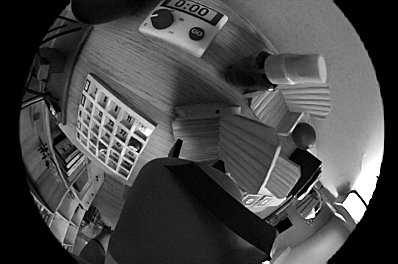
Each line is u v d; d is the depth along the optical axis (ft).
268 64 0.178
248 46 0.368
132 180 0.572
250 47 0.370
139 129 0.439
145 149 0.497
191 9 0.218
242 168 0.365
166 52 0.345
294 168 0.379
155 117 0.444
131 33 0.271
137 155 0.461
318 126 0.611
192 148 0.504
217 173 0.173
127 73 0.348
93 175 2.489
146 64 0.351
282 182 0.450
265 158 0.255
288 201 2.566
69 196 0.952
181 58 0.366
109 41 0.253
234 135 0.382
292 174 0.388
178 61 0.369
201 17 0.240
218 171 0.183
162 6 0.193
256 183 0.297
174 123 0.441
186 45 0.289
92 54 0.247
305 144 0.459
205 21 0.250
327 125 0.463
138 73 0.359
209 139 0.495
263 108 0.475
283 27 0.233
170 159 0.168
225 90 0.441
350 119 0.171
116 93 0.366
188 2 0.199
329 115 0.383
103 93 0.341
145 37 0.298
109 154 0.442
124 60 0.320
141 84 0.380
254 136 0.287
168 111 0.443
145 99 0.407
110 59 0.298
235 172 0.414
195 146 0.497
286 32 0.248
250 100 0.453
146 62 0.347
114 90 0.362
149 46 0.320
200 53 0.312
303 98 0.347
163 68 0.371
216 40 0.348
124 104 0.363
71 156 1.172
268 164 0.246
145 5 0.209
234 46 0.365
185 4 0.203
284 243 4.635
